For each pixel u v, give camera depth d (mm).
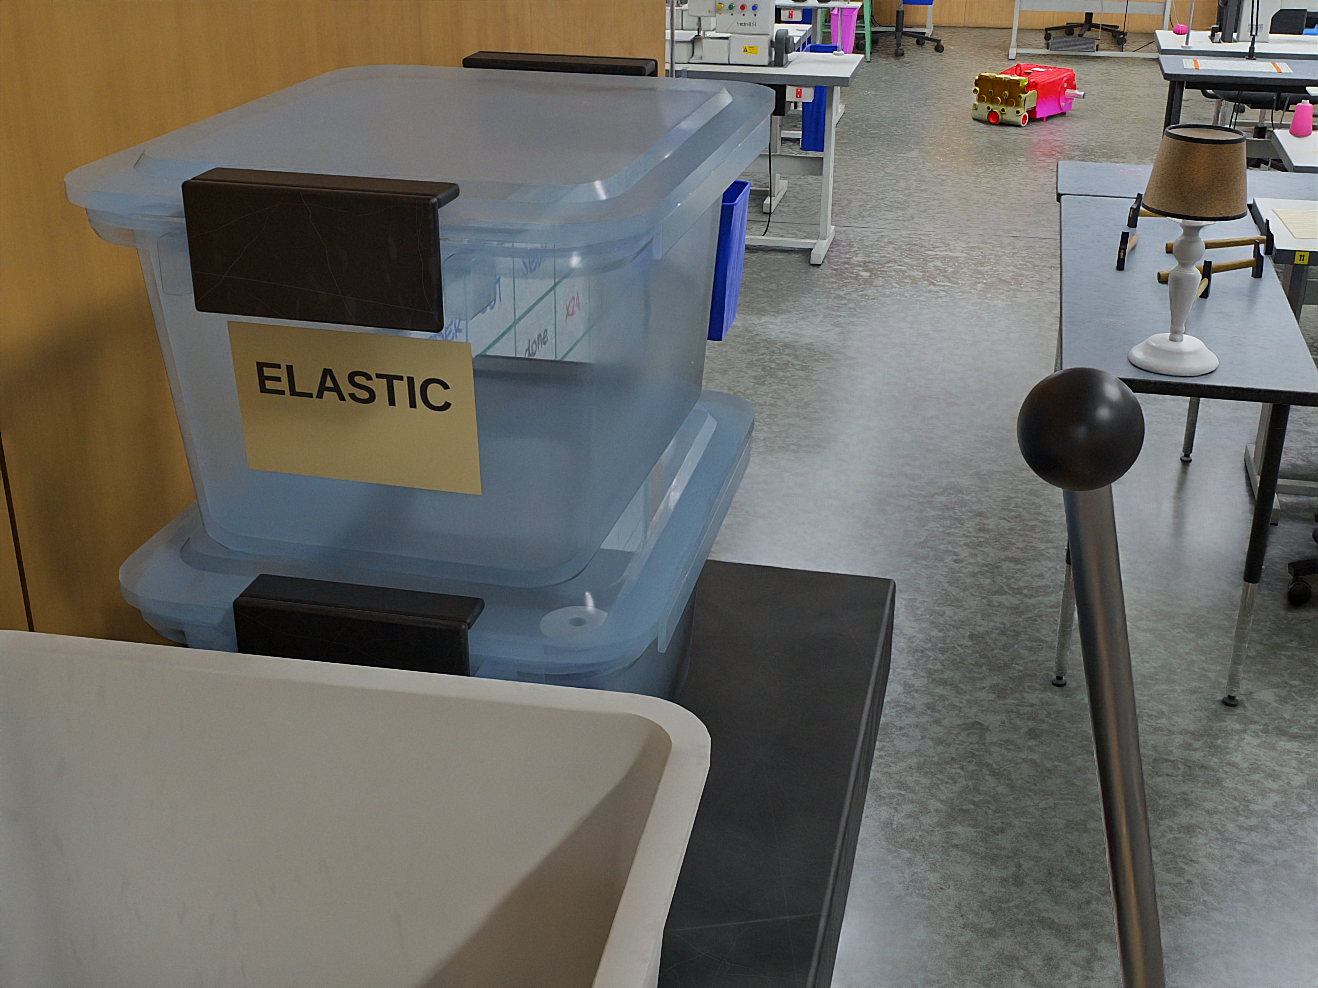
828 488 4551
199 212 422
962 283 6359
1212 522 4353
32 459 555
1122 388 461
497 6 989
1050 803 3171
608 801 422
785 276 6440
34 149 539
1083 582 485
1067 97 9340
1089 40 11286
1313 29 9365
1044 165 8244
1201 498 4496
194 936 462
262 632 467
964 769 3278
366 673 430
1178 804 3169
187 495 664
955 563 4125
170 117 623
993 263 6616
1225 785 3229
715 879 544
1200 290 3626
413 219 407
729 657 679
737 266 4943
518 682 426
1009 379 5364
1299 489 4458
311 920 453
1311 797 3192
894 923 2841
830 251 6773
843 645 688
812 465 4701
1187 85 6479
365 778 434
